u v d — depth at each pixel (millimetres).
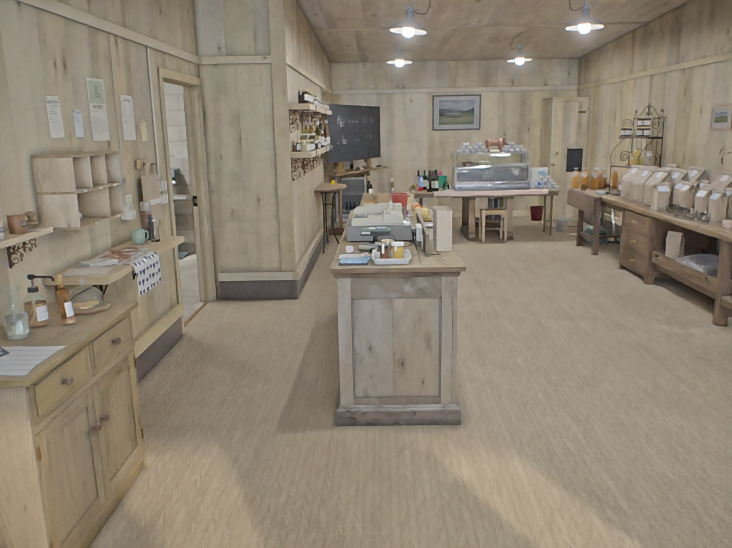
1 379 2139
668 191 6566
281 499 2966
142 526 2782
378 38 9284
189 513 2871
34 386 2223
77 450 2548
